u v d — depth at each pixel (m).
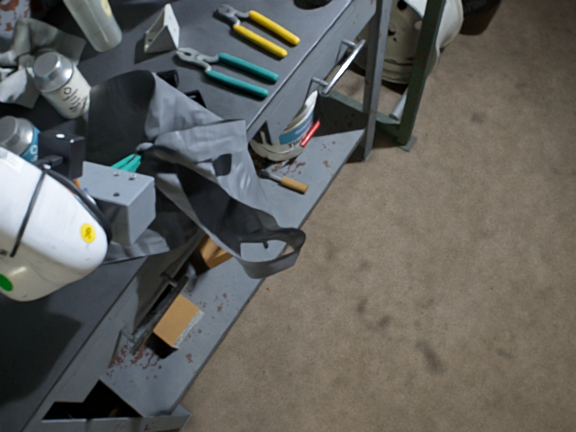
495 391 1.365
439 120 1.736
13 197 0.346
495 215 1.577
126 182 0.517
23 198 0.354
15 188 0.349
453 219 1.586
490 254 1.528
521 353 1.399
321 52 0.855
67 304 0.648
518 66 1.801
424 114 1.751
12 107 0.796
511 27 1.880
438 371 1.405
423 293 1.501
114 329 0.711
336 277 1.547
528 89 1.757
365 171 1.682
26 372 0.615
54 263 0.380
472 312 1.463
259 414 1.405
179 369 1.262
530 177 1.618
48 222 0.371
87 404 1.454
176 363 1.269
